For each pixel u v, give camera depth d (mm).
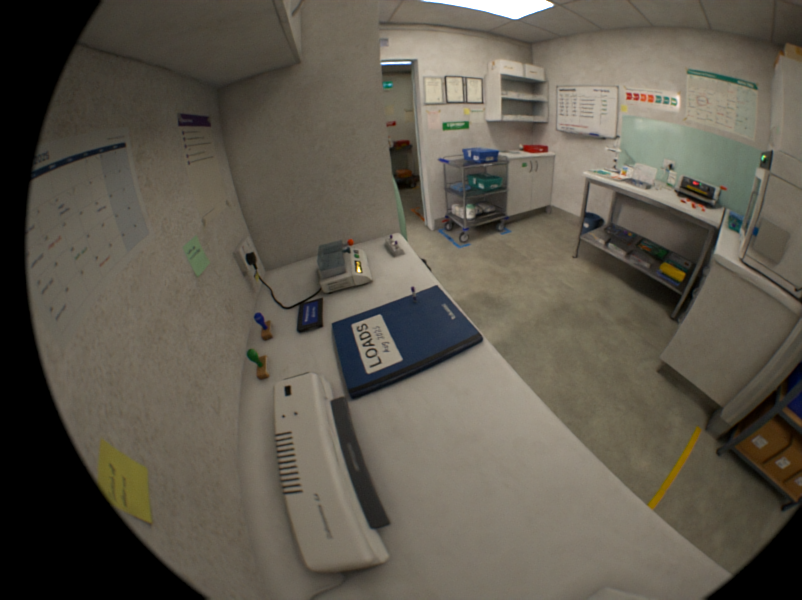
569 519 172
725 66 767
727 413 526
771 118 556
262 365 400
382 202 925
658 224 1971
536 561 121
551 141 2967
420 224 3263
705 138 1250
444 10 1609
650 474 577
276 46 366
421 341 493
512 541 158
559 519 176
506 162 2528
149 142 172
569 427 954
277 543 100
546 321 1652
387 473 262
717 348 705
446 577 110
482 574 113
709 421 647
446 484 250
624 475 633
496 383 413
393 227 992
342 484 201
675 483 462
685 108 1319
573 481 227
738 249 700
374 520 172
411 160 5167
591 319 1609
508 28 2066
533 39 2368
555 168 3066
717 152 1186
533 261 2348
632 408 946
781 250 381
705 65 938
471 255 2510
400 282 708
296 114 630
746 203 1040
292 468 196
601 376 1186
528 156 2763
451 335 505
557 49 2262
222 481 136
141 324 134
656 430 776
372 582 88
